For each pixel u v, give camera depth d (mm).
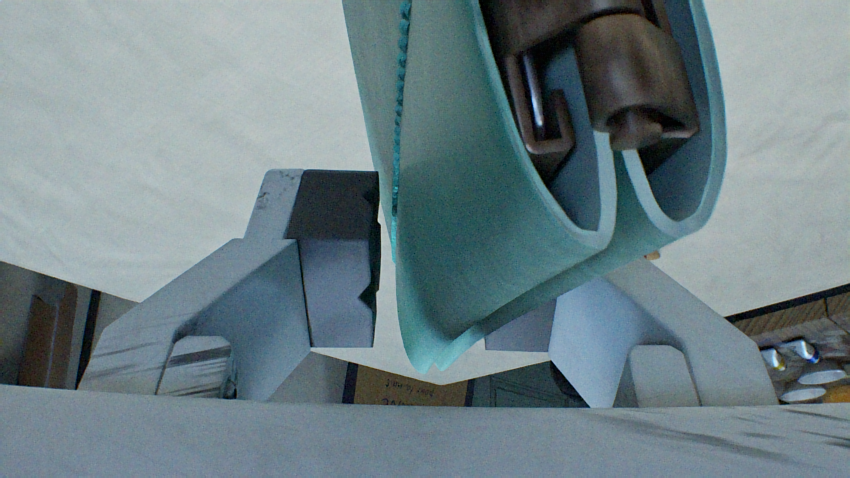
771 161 532
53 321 1628
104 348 70
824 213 604
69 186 590
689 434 54
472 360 1031
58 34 413
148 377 67
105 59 438
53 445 51
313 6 399
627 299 77
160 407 55
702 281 752
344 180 95
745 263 707
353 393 2652
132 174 572
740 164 538
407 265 86
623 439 53
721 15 392
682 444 53
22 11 392
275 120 503
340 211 90
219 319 77
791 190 570
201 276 79
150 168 564
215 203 617
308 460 51
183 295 76
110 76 454
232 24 412
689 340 71
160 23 409
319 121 504
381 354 1014
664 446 53
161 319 73
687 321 74
